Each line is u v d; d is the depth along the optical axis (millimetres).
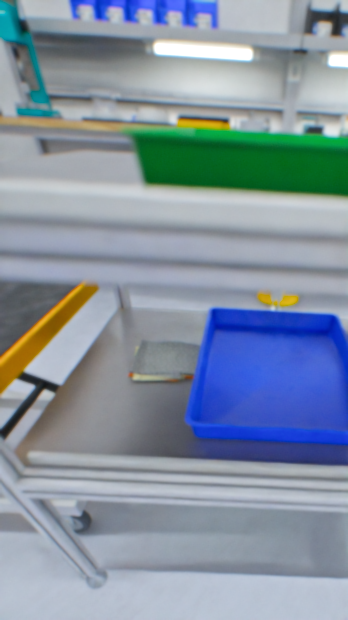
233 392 708
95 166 516
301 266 269
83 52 1856
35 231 245
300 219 238
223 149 294
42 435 590
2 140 2149
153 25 1598
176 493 521
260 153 295
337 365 810
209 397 691
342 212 234
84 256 267
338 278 265
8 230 245
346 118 1863
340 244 247
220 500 539
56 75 1925
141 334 885
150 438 597
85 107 2023
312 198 322
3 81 1949
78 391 689
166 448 581
